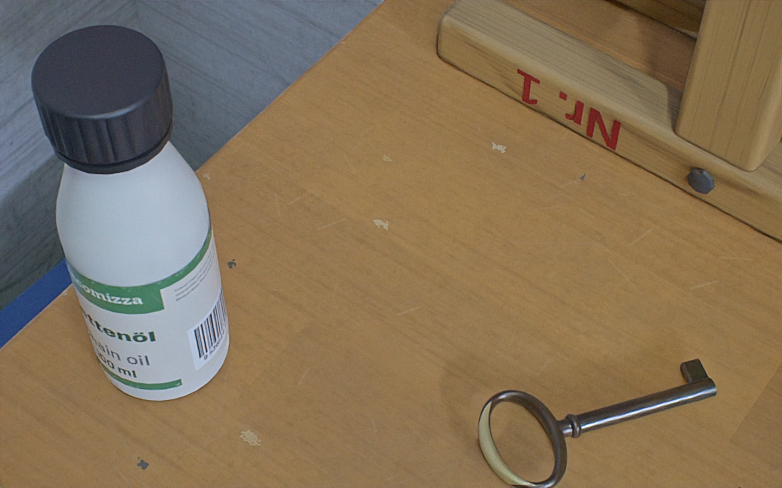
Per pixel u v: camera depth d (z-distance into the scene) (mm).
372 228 457
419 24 519
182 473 399
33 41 1242
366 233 455
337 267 446
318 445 405
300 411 412
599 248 451
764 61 404
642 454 403
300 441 406
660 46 511
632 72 470
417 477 398
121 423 410
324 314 435
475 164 474
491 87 498
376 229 456
